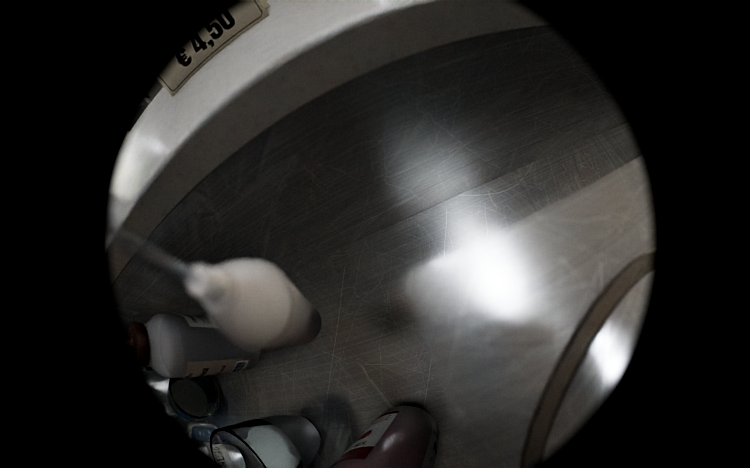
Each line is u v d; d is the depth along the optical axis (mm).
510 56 108
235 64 86
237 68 83
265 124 97
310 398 248
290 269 292
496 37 94
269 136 117
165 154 84
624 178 70
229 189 139
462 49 100
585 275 70
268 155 129
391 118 137
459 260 85
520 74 122
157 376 280
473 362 75
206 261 202
